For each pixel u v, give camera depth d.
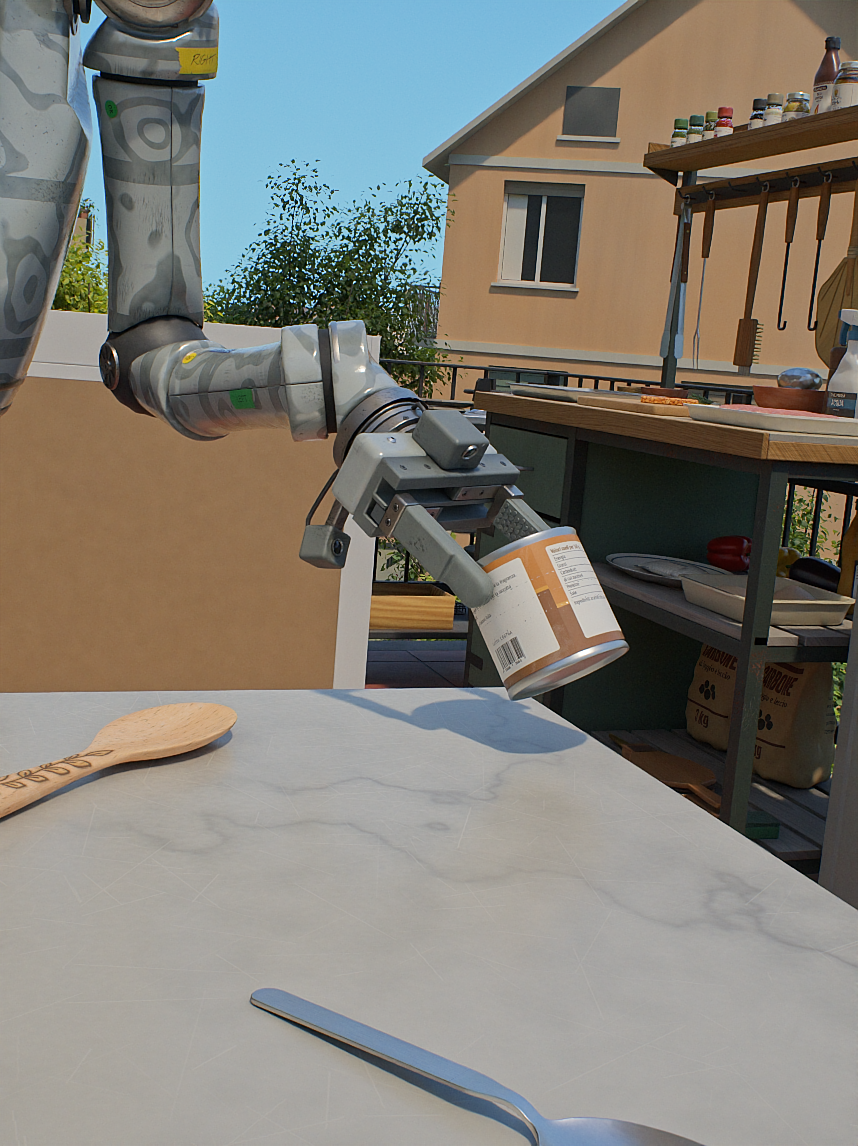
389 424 0.834
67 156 1.005
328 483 0.891
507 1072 0.431
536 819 0.671
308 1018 0.447
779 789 2.795
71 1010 0.448
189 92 1.042
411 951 0.512
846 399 2.626
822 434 2.378
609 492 3.042
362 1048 0.430
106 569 2.438
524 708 0.885
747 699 2.341
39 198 0.993
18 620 2.439
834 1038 0.470
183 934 0.511
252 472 2.434
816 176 2.959
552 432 3.100
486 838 0.639
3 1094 0.396
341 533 0.886
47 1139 0.376
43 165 0.991
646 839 0.655
